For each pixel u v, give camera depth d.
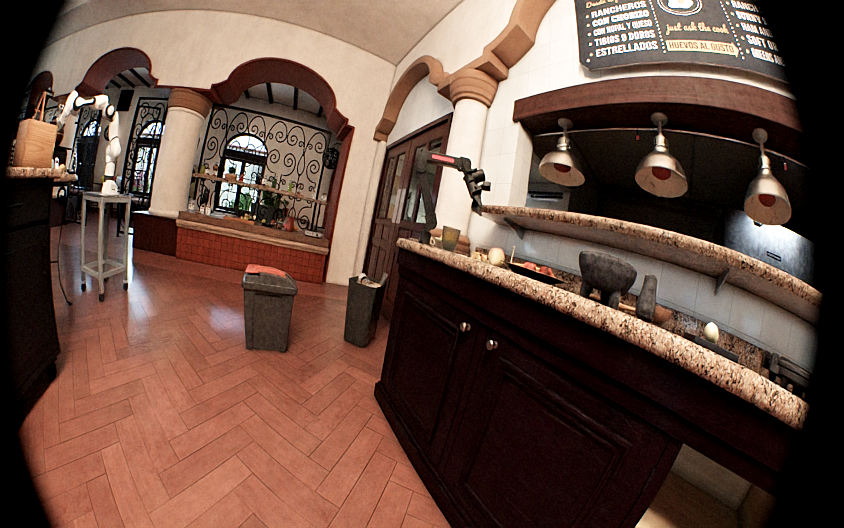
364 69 3.459
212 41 2.063
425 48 2.737
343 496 0.786
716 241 1.384
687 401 0.219
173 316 1.337
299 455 0.898
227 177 2.971
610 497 0.328
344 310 2.938
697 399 0.197
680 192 0.632
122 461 0.302
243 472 0.679
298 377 1.440
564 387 0.528
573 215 0.839
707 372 0.181
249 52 2.472
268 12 2.302
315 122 5.779
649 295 0.372
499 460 0.662
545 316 0.594
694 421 0.191
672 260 0.570
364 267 3.940
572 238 1.092
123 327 0.847
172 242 2.434
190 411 0.770
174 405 0.730
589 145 2.664
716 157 0.920
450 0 2.048
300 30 2.765
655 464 0.256
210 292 2.027
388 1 2.243
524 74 1.396
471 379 0.842
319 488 0.781
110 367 0.550
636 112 0.740
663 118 0.608
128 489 0.249
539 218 1.012
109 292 0.974
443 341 1.013
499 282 0.730
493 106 1.689
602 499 0.338
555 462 0.496
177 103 2.047
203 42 1.977
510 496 0.589
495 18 1.531
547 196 4.646
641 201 2.799
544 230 1.206
